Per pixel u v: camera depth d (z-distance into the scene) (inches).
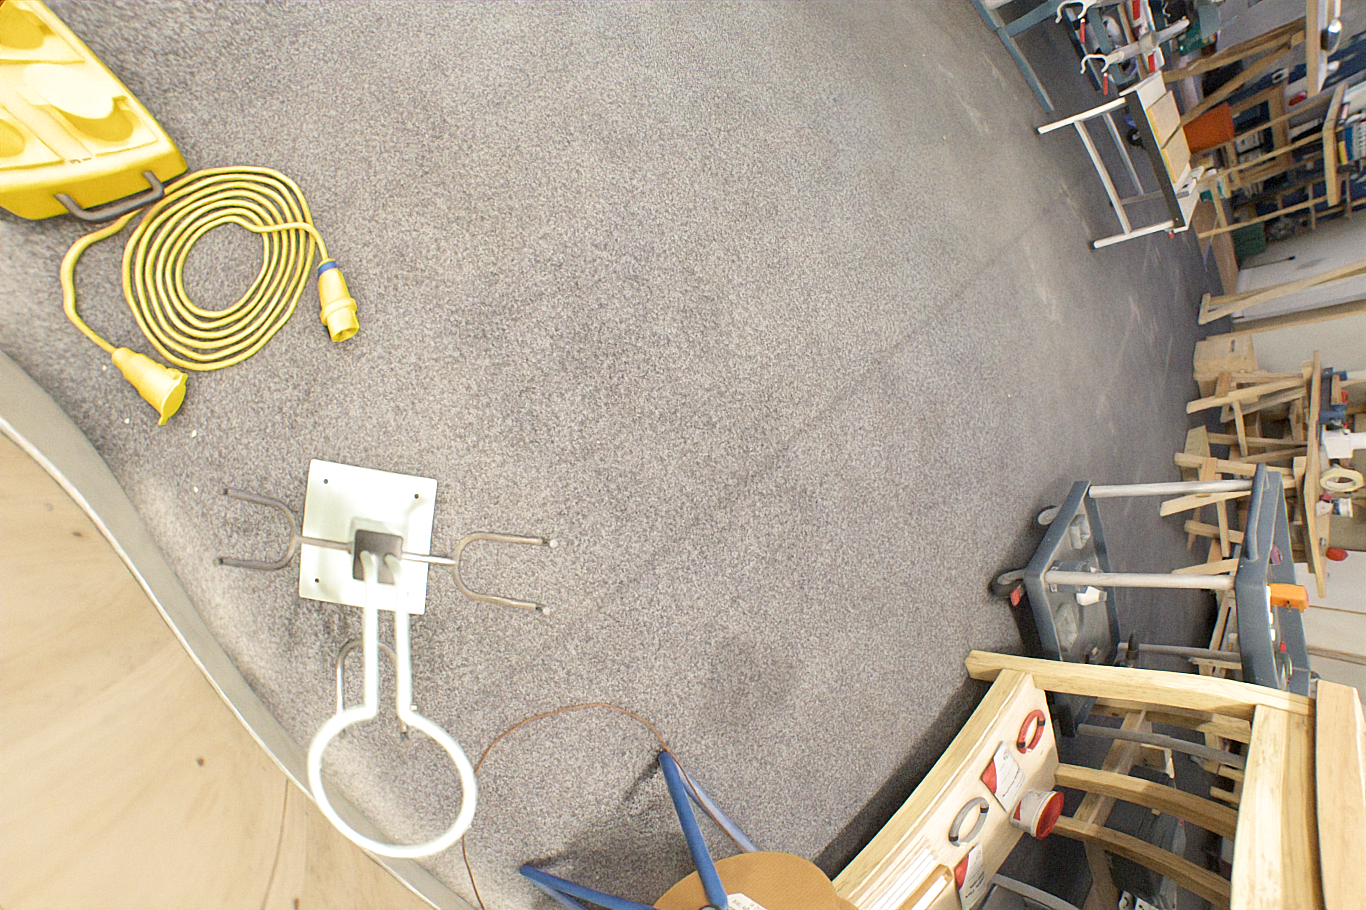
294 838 19.51
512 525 38.14
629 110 43.44
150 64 26.07
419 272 35.67
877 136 57.66
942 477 58.42
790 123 51.56
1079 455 75.35
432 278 36.10
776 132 50.60
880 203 56.63
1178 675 38.71
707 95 47.17
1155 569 96.27
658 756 42.11
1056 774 56.81
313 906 16.85
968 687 60.25
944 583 58.09
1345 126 134.67
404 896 25.00
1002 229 68.74
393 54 33.79
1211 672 107.41
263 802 19.40
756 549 47.02
